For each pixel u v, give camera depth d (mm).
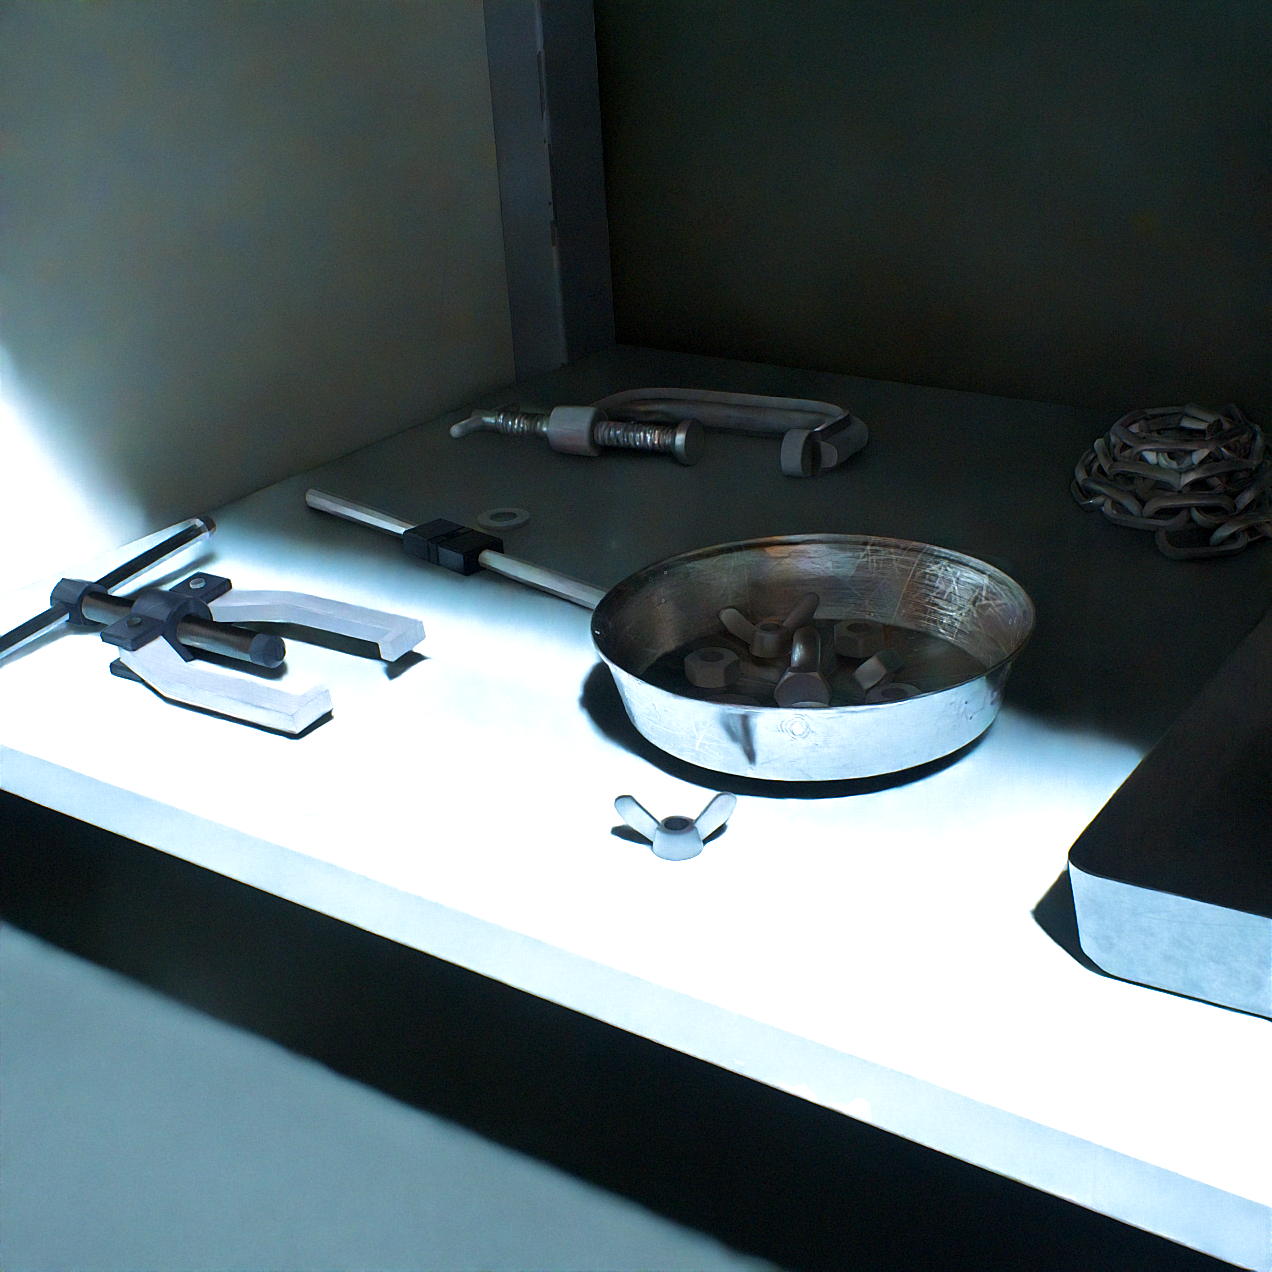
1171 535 825
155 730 710
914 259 1076
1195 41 941
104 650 781
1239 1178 454
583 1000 568
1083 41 975
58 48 860
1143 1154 466
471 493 929
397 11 1020
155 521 956
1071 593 775
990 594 691
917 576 719
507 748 680
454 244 1089
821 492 901
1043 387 1056
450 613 794
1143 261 997
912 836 607
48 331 885
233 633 742
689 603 723
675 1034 550
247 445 994
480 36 1073
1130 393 1027
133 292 918
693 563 724
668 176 1154
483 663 747
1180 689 690
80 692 745
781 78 1085
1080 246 1014
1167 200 978
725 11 1091
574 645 757
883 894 577
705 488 915
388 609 802
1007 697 693
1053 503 869
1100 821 542
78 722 720
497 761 671
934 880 583
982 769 645
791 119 1091
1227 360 989
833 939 556
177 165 925
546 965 573
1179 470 804
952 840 603
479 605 800
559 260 1106
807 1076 524
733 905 576
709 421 982
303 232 997
